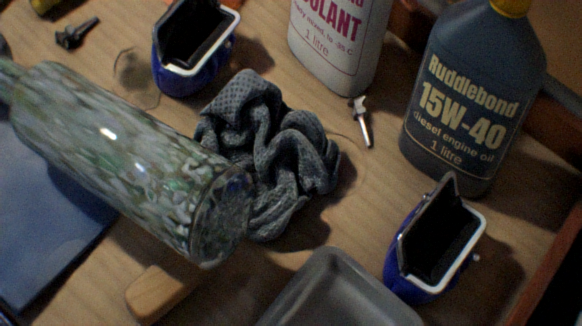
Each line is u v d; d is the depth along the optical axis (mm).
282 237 820
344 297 790
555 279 1054
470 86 757
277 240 818
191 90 881
